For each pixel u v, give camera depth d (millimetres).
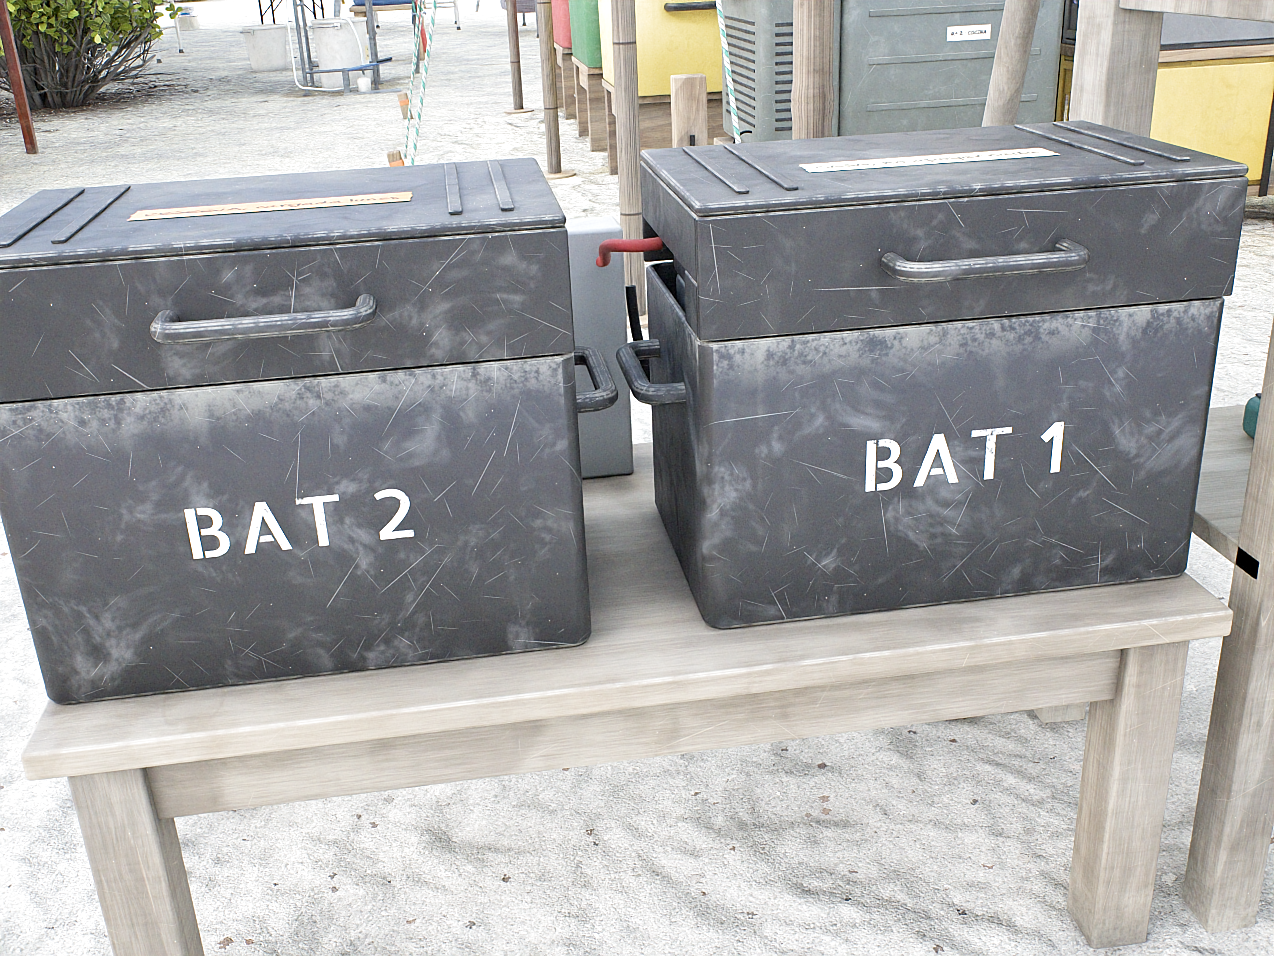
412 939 1013
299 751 810
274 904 1057
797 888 1048
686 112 2687
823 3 1268
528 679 802
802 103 1306
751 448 797
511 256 728
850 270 762
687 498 865
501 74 7459
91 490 743
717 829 1121
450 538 789
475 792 1184
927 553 845
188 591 776
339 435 753
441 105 6171
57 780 1229
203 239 703
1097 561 868
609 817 1142
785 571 834
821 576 840
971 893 1033
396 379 746
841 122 2864
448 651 819
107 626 777
